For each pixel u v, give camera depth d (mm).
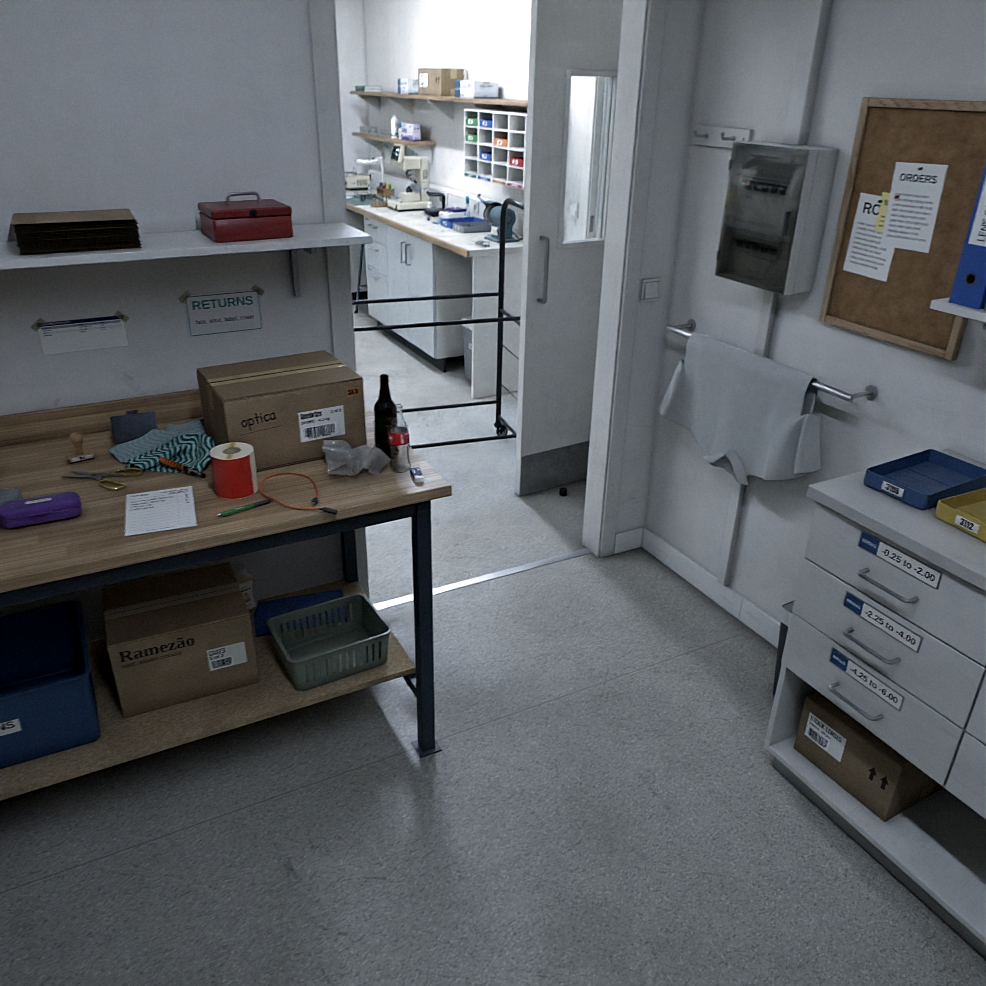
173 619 2239
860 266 2318
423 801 2281
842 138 2308
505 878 2066
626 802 2290
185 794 2289
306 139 2270
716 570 3155
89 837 2155
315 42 2172
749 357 2633
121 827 2185
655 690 2713
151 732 2192
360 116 7300
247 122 2186
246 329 2403
